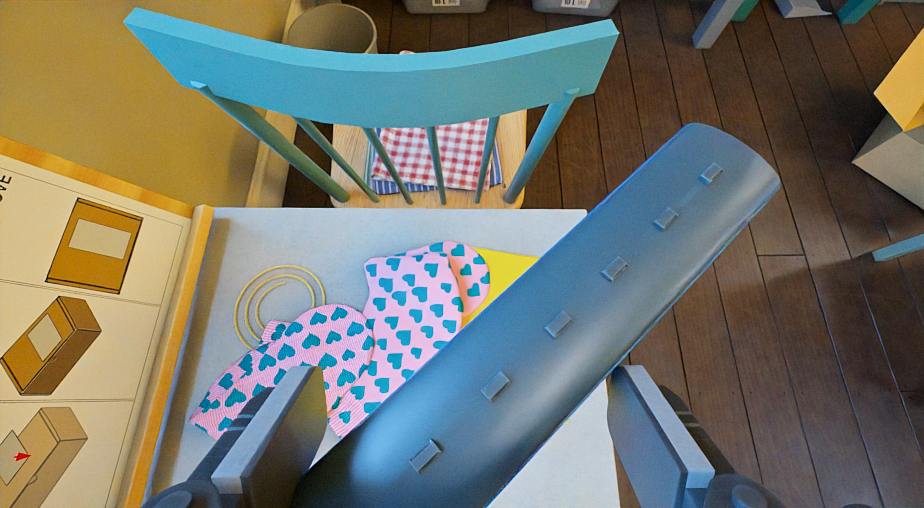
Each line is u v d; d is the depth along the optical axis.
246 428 0.085
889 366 1.167
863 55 1.598
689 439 0.084
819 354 1.170
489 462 0.093
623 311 0.106
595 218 0.119
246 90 0.384
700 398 1.114
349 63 0.335
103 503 0.320
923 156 1.251
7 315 0.291
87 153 0.640
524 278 0.113
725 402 1.112
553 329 0.101
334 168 0.813
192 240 0.403
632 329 0.105
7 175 0.303
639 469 0.095
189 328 0.398
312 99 0.371
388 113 0.383
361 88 0.351
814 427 1.099
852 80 1.549
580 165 1.367
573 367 0.100
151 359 0.364
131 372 0.350
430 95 0.365
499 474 0.093
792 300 1.225
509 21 1.591
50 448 0.299
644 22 1.617
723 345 1.168
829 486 1.049
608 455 0.372
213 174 0.958
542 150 0.550
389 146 0.817
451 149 0.824
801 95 1.513
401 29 1.555
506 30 1.573
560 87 0.403
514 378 0.098
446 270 0.408
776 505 0.069
